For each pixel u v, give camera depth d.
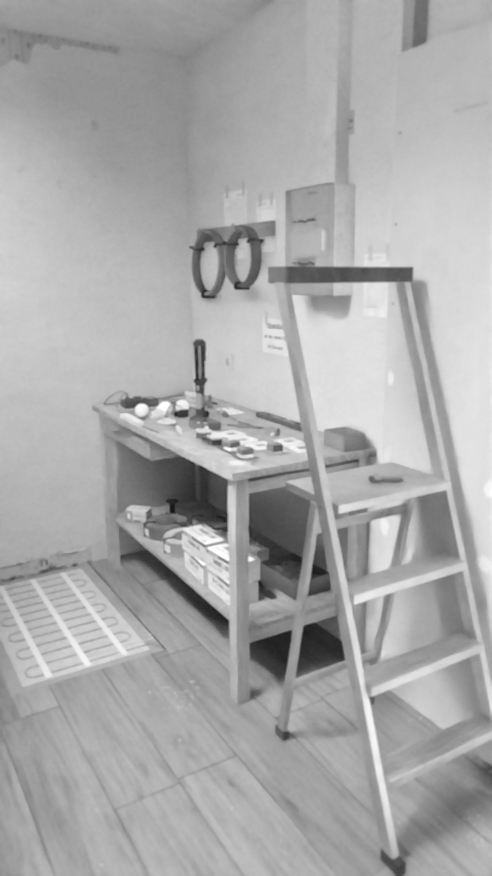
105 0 2.646
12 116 2.984
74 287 3.265
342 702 2.387
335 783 2.006
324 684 2.492
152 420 2.946
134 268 3.398
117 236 3.323
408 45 2.018
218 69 3.072
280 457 2.334
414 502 2.216
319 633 2.848
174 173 3.409
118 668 2.601
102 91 3.156
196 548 2.695
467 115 1.851
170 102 3.329
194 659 2.659
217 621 2.951
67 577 3.407
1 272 3.085
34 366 3.241
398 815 1.886
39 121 3.044
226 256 3.056
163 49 3.220
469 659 2.091
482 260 1.867
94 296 3.323
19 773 2.053
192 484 3.810
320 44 2.355
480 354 1.912
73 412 3.381
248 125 2.917
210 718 2.304
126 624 2.952
